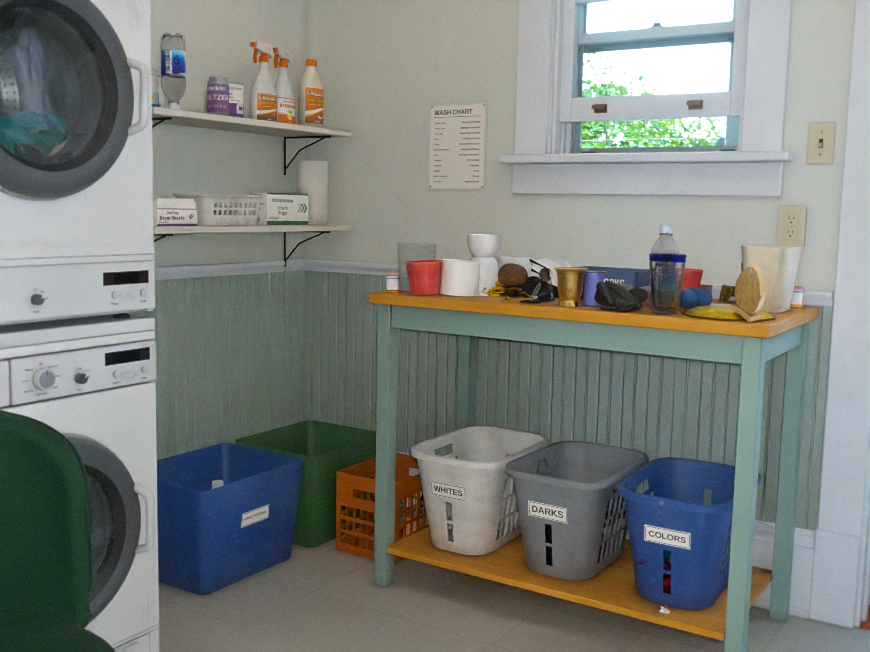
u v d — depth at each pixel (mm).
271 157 3489
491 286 2858
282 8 3472
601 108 2997
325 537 3271
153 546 2206
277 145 3510
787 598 2717
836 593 2699
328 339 3655
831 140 2619
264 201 3237
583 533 2608
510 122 3155
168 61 2781
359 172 3510
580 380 3095
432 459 2796
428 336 3404
